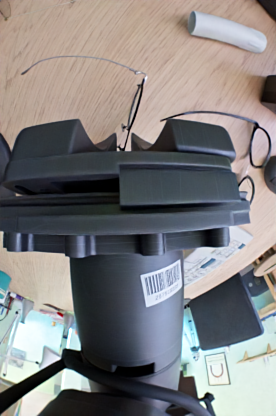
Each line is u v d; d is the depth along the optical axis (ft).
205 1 0.181
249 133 0.491
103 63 0.361
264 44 0.203
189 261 0.916
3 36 0.206
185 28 0.272
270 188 0.597
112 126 0.499
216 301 2.114
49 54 0.313
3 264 1.185
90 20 0.252
